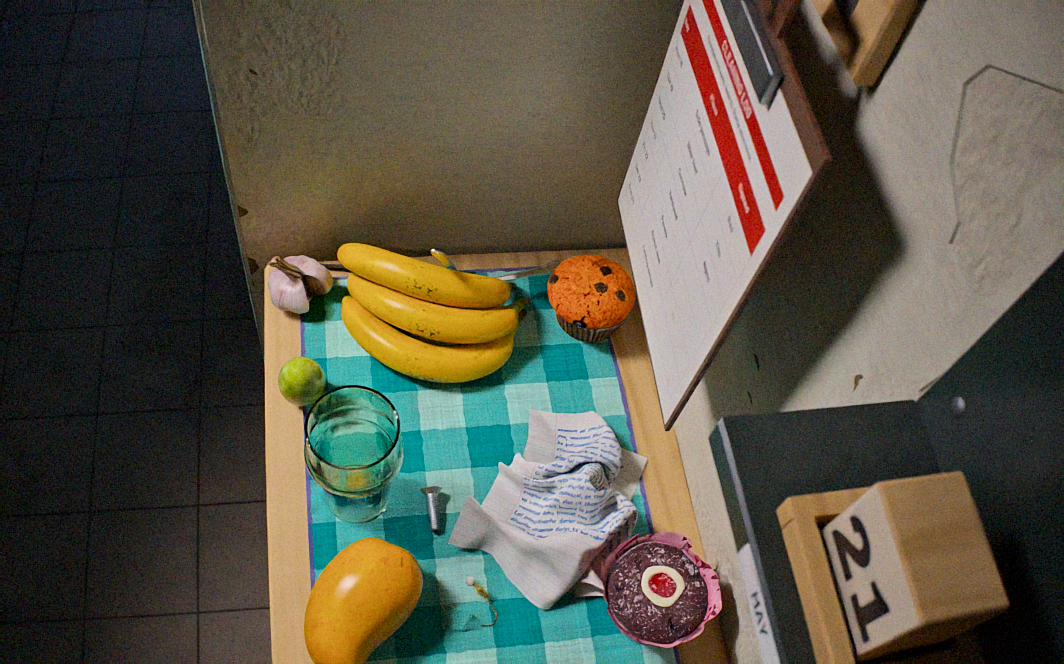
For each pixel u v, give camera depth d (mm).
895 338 470
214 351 1789
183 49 2221
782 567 381
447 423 796
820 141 419
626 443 806
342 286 856
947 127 413
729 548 709
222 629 1511
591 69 716
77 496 1597
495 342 813
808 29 535
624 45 698
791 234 580
